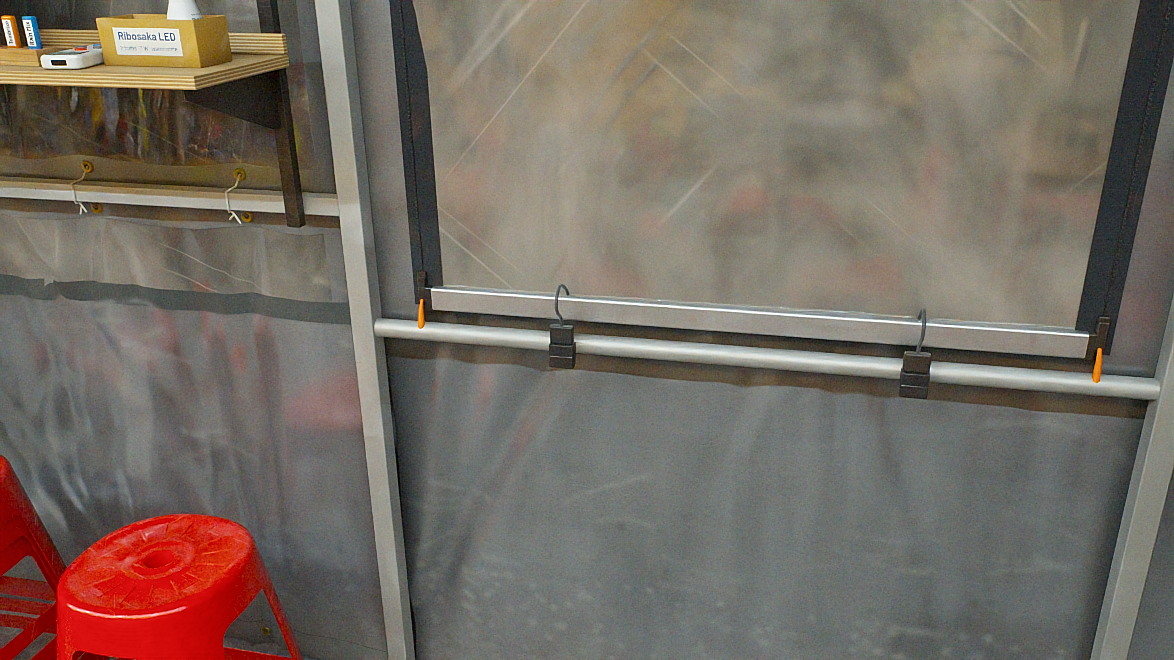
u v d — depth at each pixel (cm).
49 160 172.1
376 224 161.3
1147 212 134.3
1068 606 163.3
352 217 157.4
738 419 164.8
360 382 169.1
